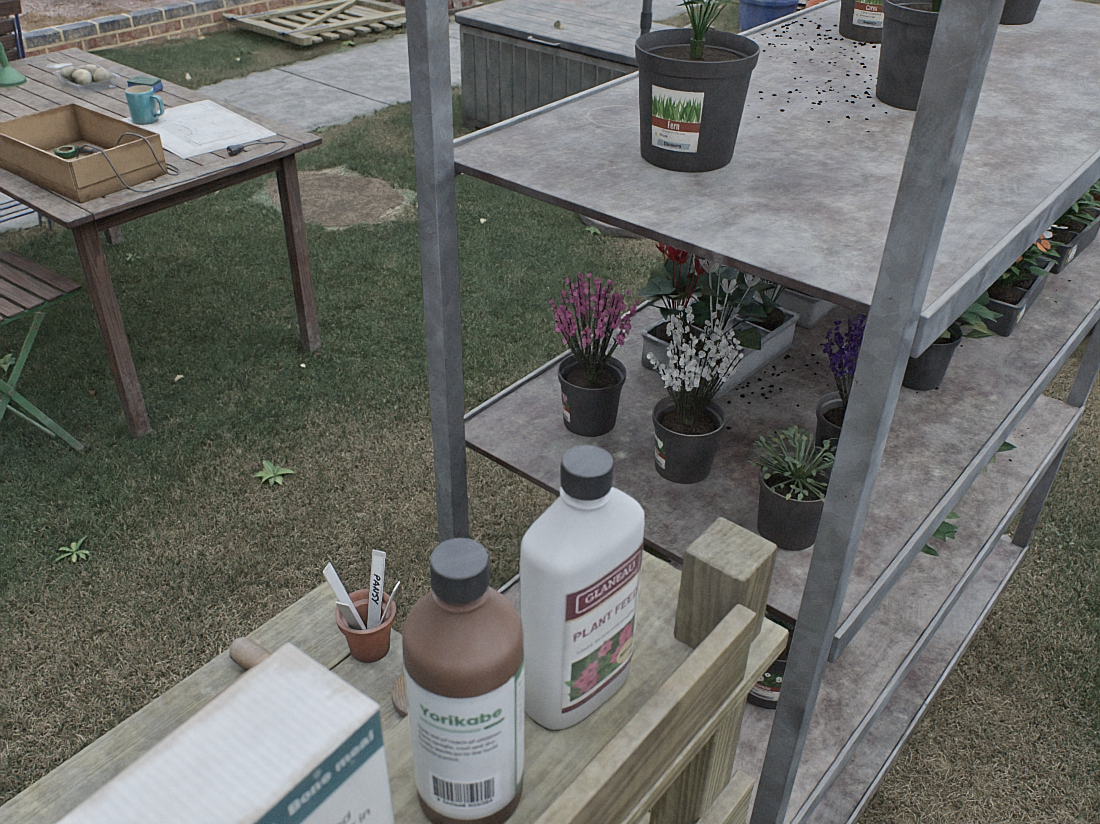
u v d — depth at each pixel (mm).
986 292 1392
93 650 2263
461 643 525
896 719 1887
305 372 3188
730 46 1073
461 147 1111
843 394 1195
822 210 984
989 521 1758
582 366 1277
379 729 470
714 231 940
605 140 1136
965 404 1383
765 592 722
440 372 1213
